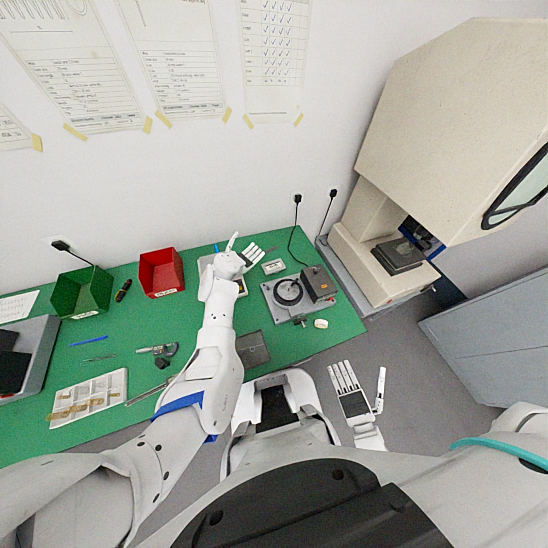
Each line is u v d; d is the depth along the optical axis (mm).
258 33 385
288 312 670
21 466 121
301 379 947
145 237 738
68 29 294
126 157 494
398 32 459
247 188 727
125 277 758
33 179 449
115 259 769
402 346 1448
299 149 663
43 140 399
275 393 731
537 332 837
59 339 596
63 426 466
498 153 353
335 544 53
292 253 888
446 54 373
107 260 757
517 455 68
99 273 676
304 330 673
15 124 360
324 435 281
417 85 447
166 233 762
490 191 384
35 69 314
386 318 1585
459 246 1395
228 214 802
